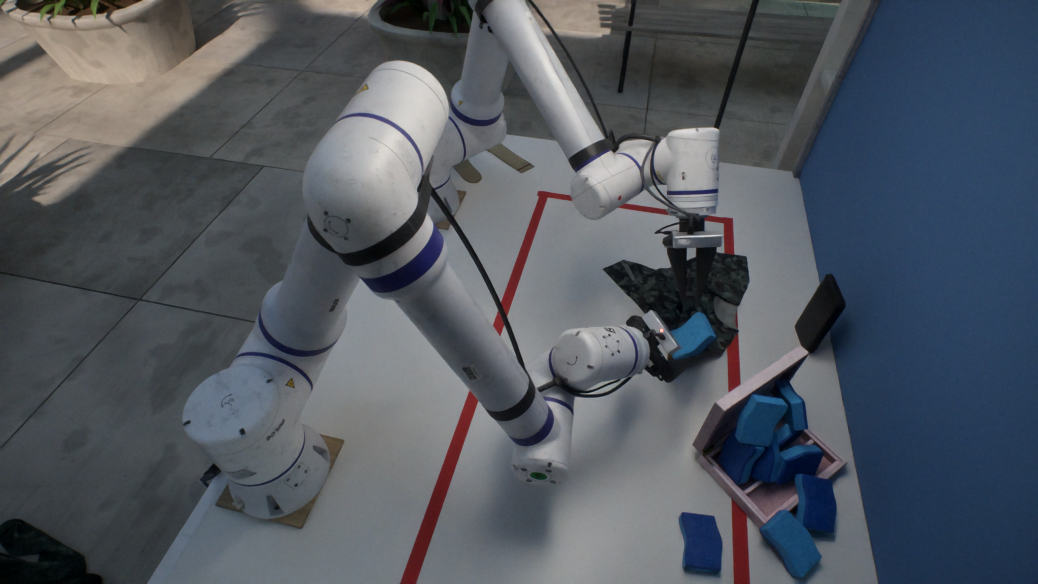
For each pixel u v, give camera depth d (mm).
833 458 1135
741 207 1741
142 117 3652
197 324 2430
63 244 2793
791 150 2333
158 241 2806
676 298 1463
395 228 585
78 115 3673
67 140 3462
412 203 603
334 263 822
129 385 2213
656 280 1513
